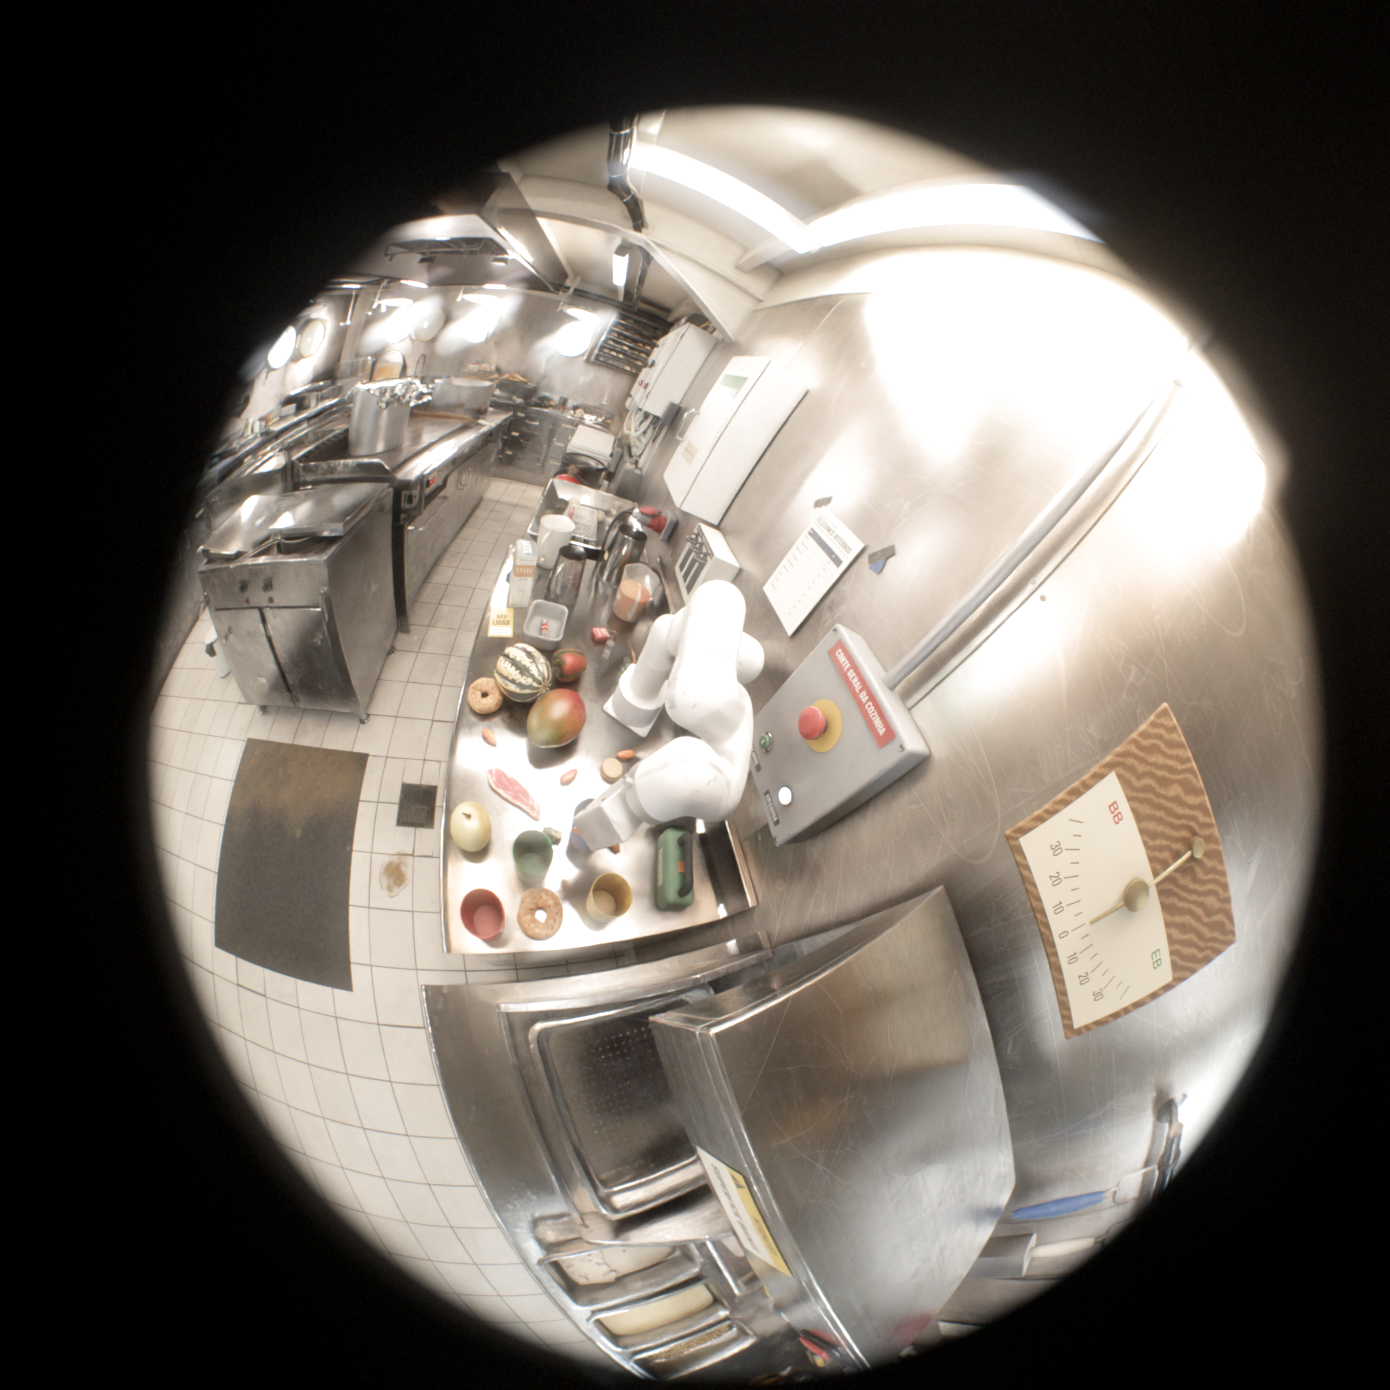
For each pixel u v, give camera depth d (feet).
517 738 2.052
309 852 1.789
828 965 0.548
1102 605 0.656
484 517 7.012
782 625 2.076
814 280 1.684
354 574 1.991
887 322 1.169
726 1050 0.353
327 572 1.414
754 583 2.328
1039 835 0.834
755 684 2.257
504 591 2.606
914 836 1.307
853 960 0.552
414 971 2.287
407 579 3.553
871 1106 0.374
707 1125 0.350
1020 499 0.865
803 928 1.762
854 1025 0.468
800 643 1.945
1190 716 0.377
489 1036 1.034
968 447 1.008
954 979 0.680
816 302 1.704
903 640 1.400
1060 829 0.771
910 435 1.259
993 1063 0.568
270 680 1.390
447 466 3.536
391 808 3.035
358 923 2.014
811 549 1.857
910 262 0.761
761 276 2.172
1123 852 0.557
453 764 1.670
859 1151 0.307
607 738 2.506
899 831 1.370
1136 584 0.517
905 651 1.392
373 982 1.796
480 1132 0.653
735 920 2.268
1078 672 0.766
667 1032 0.460
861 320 1.342
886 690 1.306
